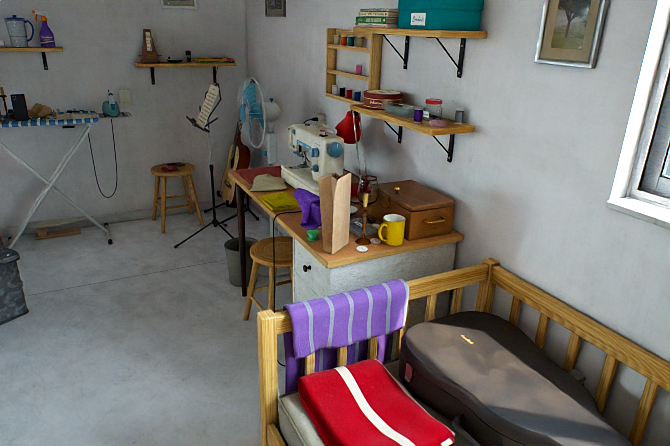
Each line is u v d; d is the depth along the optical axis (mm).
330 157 2169
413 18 1753
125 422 1996
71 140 3600
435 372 1433
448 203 1898
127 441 1907
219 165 4163
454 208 1984
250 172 2660
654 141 1359
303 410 1461
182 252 3454
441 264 1975
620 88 1316
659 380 1298
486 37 1702
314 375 1516
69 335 2526
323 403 1439
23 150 3485
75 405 2075
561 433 1226
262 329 1425
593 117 1396
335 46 2544
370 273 1822
